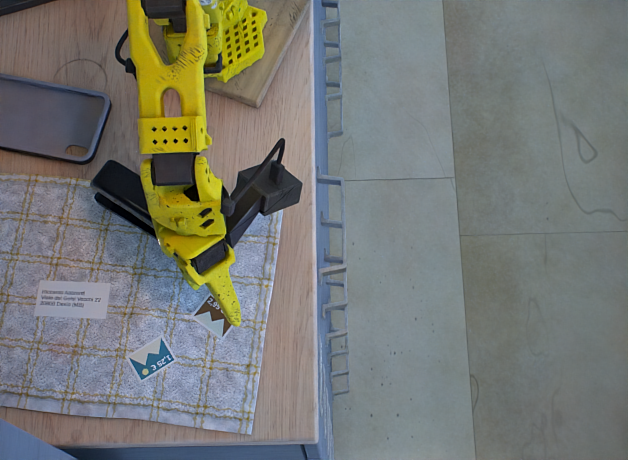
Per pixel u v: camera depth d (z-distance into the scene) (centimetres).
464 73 197.0
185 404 86.0
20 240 92.6
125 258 91.5
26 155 96.6
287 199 80.9
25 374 87.6
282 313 89.3
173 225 78.0
